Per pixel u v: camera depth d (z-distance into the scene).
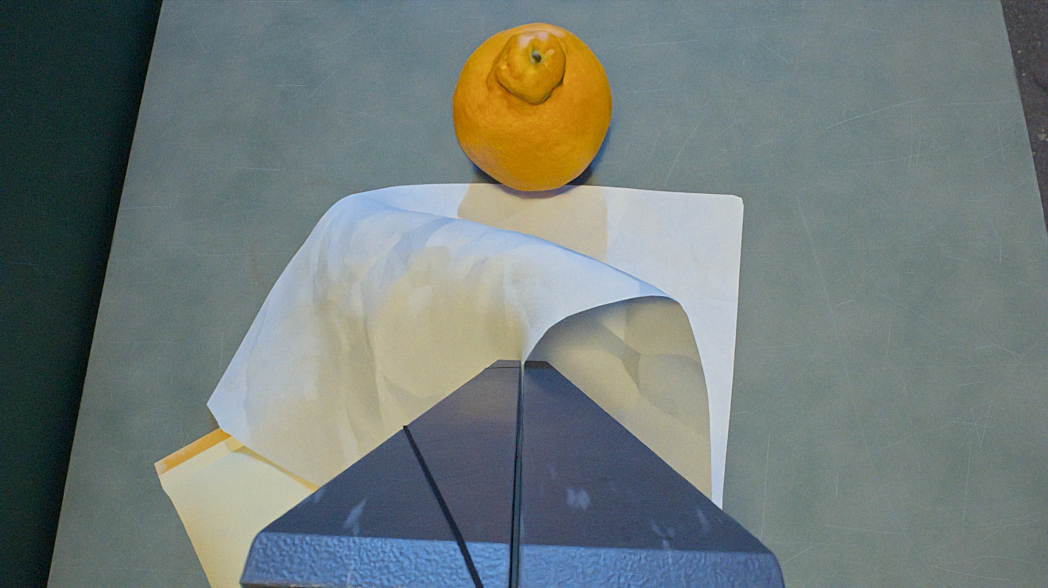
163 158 0.348
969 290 0.295
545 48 0.256
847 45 0.332
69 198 0.320
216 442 0.283
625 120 0.331
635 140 0.328
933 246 0.301
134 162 0.349
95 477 0.306
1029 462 0.274
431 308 0.196
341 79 0.352
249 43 0.363
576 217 0.313
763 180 0.317
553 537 0.068
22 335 0.292
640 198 0.317
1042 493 0.270
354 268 0.232
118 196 0.355
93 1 0.333
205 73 0.360
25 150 0.293
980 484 0.273
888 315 0.295
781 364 0.293
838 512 0.275
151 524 0.298
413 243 0.212
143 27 0.373
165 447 0.307
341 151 0.340
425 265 0.201
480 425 0.104
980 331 0.290
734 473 0.283
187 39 0.367
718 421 0.287
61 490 0.315
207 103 0.355
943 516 0.271
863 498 0.276
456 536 0.067
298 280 0.277
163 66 0.364
